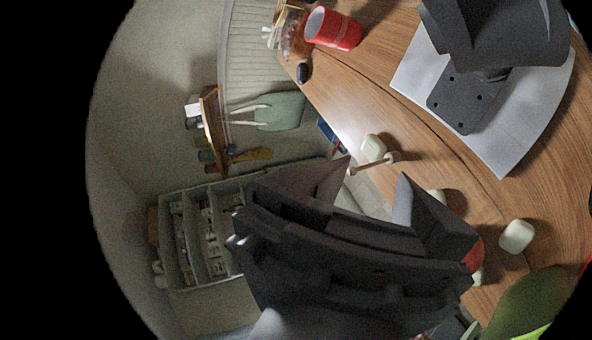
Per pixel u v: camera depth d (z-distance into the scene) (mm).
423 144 203
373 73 242
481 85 106
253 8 394
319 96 389
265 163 1339
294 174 56
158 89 306
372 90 253
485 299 109
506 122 99
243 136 964
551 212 56
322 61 350
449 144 172
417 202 71
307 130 1361
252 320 553
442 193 176
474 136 133
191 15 209
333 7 270
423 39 146
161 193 624
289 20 282
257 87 770
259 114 858
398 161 239
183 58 332
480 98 117
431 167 198
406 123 218
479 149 130
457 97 132
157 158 489
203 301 436
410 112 208
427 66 156
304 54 374
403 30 174
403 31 174
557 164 54
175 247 566
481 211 142
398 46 191
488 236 131
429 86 163
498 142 111
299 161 1593
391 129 241
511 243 90
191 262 495
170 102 410
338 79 316
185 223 650
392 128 239
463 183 162
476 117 120
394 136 240
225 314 470
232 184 1170
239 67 601
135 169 332
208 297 494
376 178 288
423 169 209
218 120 684
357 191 1514
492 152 118
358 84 275
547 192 65
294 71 497
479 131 127
